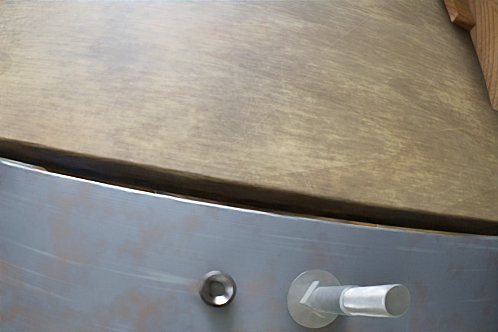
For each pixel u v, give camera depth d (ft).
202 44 0.560
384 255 0.484
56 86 0.488
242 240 0.459
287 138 0.524
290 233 0.473
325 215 0.594
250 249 0.456
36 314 0.367
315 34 0.612
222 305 0.417
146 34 0.549
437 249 0.503
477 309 0.475
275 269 0.452
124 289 0.408
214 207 0.468
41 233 0.409
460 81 0.656
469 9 0.728
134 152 0.475
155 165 0.474
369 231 0.494
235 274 0.441
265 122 0.527
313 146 0.527
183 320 0.407
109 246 0.423
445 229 0.622
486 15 0.660
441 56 0.671
